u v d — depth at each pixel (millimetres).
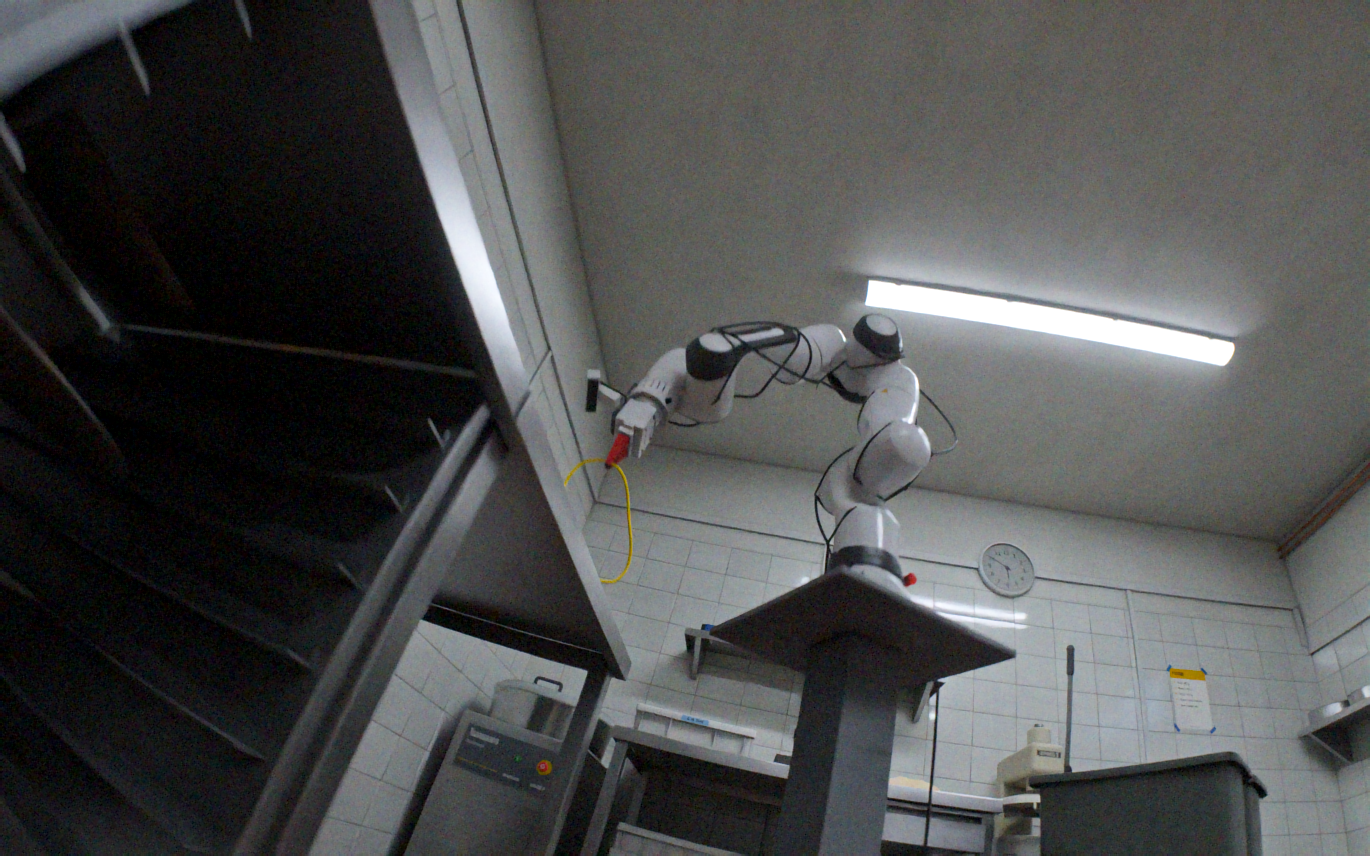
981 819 1487
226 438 525
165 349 646
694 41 1763
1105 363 2198
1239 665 2206
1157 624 2425
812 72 1743
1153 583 2568
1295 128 1301
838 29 1619
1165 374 2132
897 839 1481
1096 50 1410
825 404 2838
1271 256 1619
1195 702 2142
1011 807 1783
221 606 399
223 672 363
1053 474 2748
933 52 1585
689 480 3259
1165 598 2505
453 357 571
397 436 509
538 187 2081
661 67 1857
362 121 390
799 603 789
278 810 338
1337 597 2054
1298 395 1948
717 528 3044
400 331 563
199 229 525
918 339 2408
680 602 2785
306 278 540
